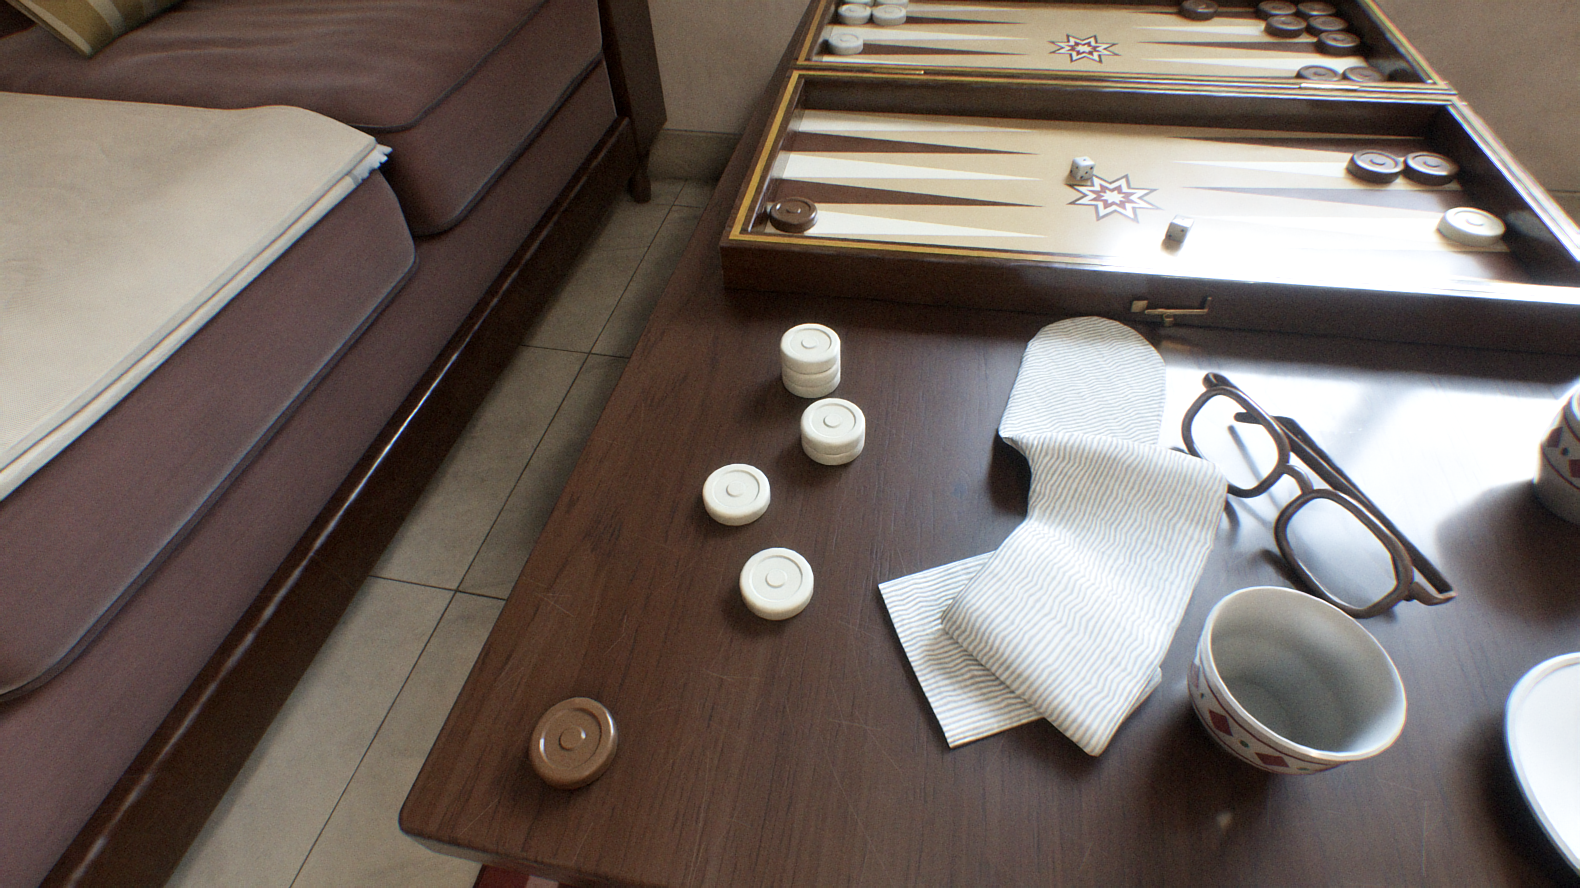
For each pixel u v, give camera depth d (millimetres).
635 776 287
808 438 376
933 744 292
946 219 512
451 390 806
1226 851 264
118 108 664
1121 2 747
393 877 659
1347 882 257
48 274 495
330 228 620
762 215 498
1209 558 342
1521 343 417
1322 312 424
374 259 671
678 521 365
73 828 500
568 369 1081
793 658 317
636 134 1189
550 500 926
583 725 293
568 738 288
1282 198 516
